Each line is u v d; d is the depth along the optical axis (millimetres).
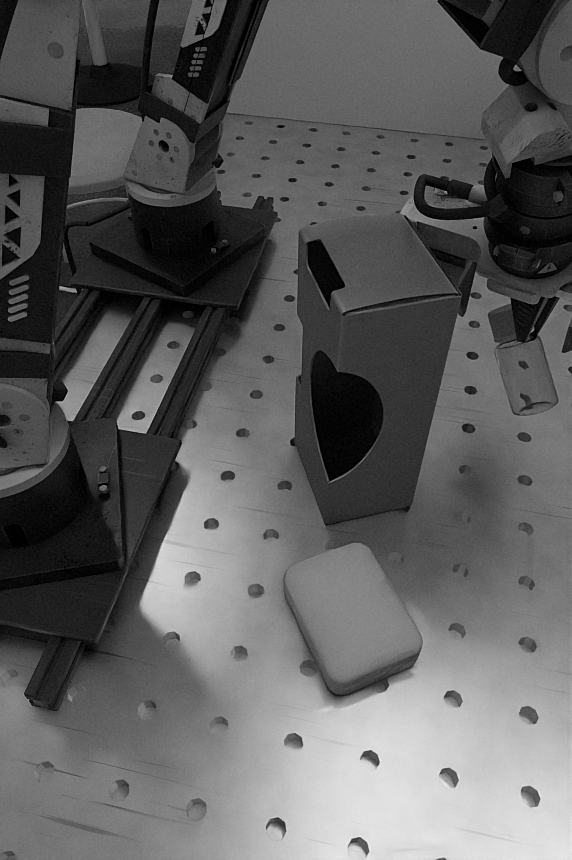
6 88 292
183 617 511
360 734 457
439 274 427
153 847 413
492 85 965
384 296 409
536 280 447
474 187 437
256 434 632
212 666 487
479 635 504
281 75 1015
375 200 905
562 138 354
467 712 467
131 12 3572
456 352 709
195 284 726
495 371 690
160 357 700
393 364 446
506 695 475
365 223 461
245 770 442
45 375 409
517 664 489
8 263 347
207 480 596
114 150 1587
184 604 518
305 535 560
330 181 937
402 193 926
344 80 1002
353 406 610
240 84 1038
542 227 403
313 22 954
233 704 469
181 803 429
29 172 311
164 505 579
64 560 495
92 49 2841
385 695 474
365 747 451
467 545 555
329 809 427
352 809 427
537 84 327
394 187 928
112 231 778
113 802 429
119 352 675
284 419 645
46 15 274
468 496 587
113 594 494
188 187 701
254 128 1040
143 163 687
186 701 470
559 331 732
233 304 716
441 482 597
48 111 296
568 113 370
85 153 1577
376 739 455
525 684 480
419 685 479
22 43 280
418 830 420
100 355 702
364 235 451
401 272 425
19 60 285
